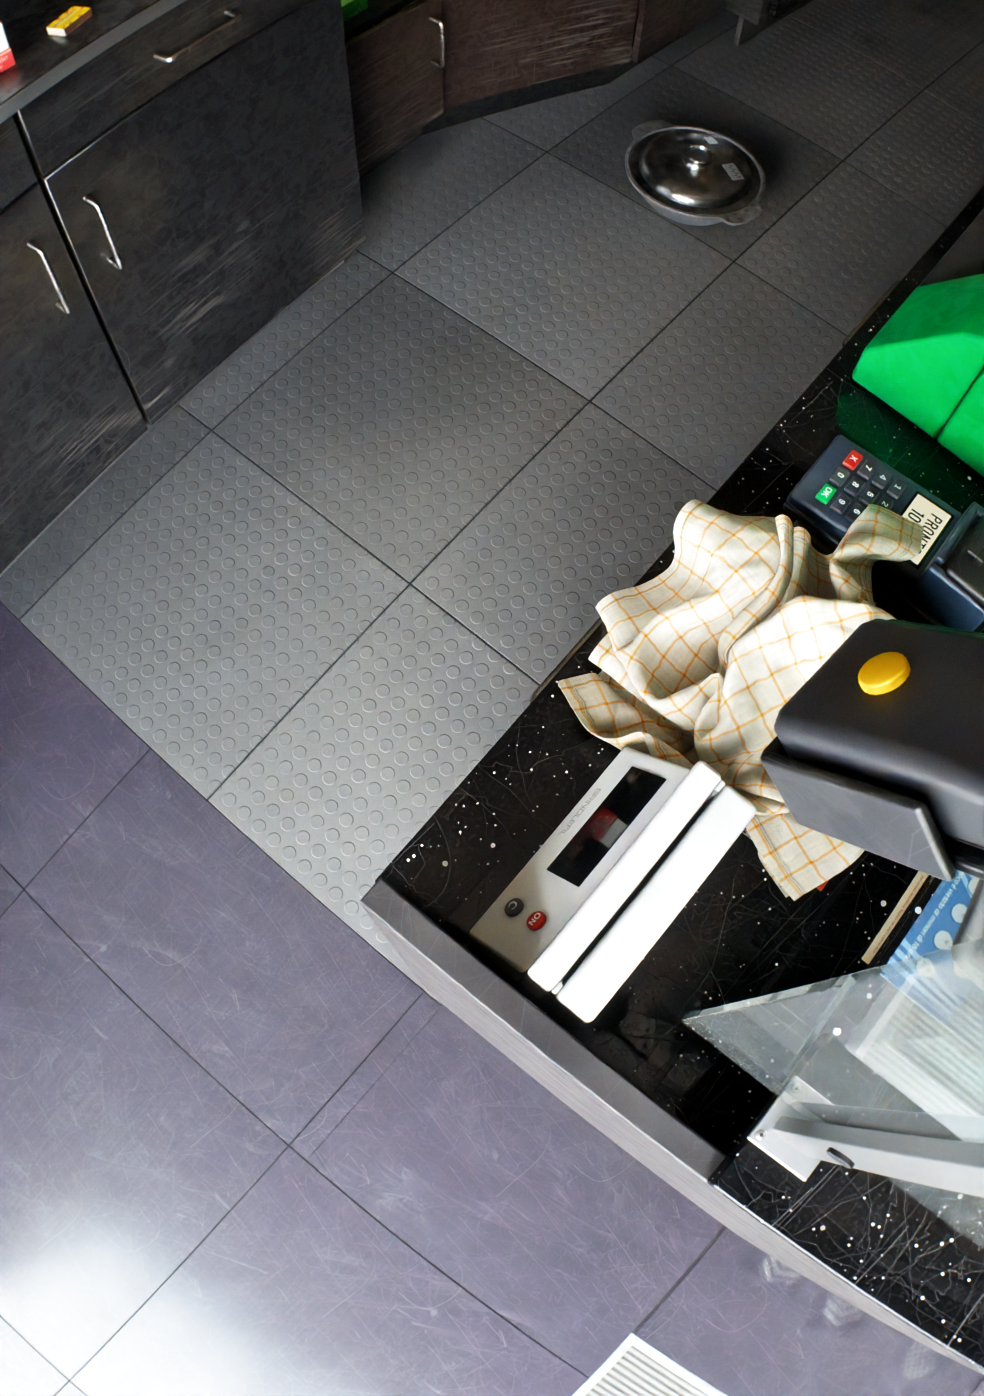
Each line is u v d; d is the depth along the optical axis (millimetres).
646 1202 1505
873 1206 545
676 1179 901
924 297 824
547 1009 699
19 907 1613
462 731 1732
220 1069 1548
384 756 1715
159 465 1874
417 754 1717
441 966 605
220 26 1197
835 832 280
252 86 1383
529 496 1872
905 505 776
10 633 1762
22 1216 1451
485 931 670
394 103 1904
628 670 742
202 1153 1505
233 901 1632
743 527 751
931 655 262
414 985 1601
